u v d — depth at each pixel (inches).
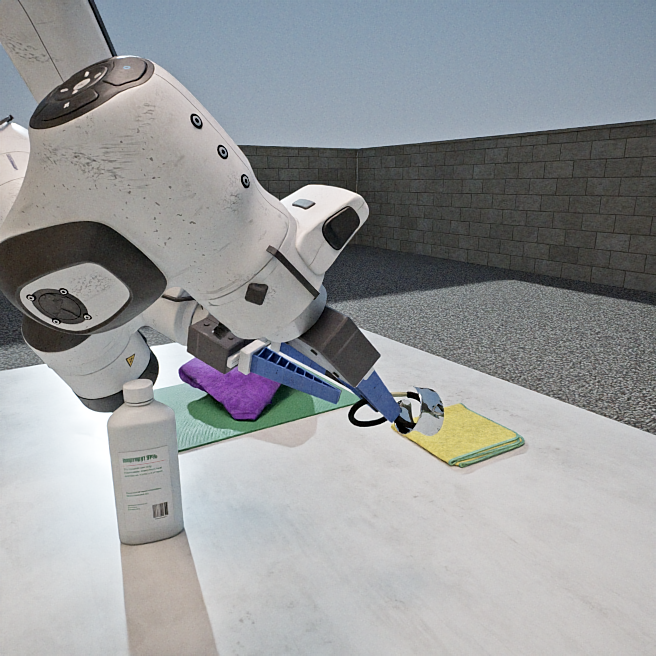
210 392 38.18
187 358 50.10
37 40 13.33
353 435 34.82
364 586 21.98
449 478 29.80
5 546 24.64
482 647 19.18
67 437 34.87
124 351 23.32
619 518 26.38
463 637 19.59
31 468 31.19
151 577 22.58
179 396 40.92
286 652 18.99
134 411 23.07
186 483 29.45
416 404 39.58
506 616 20.52
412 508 27.11
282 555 23.78
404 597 21.41
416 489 28.75
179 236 12.22
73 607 21.10
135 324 23.62
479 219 317.53
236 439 34.38
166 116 11.16
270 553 23.92
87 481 29.77
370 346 15.86
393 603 21.11
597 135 251.06
